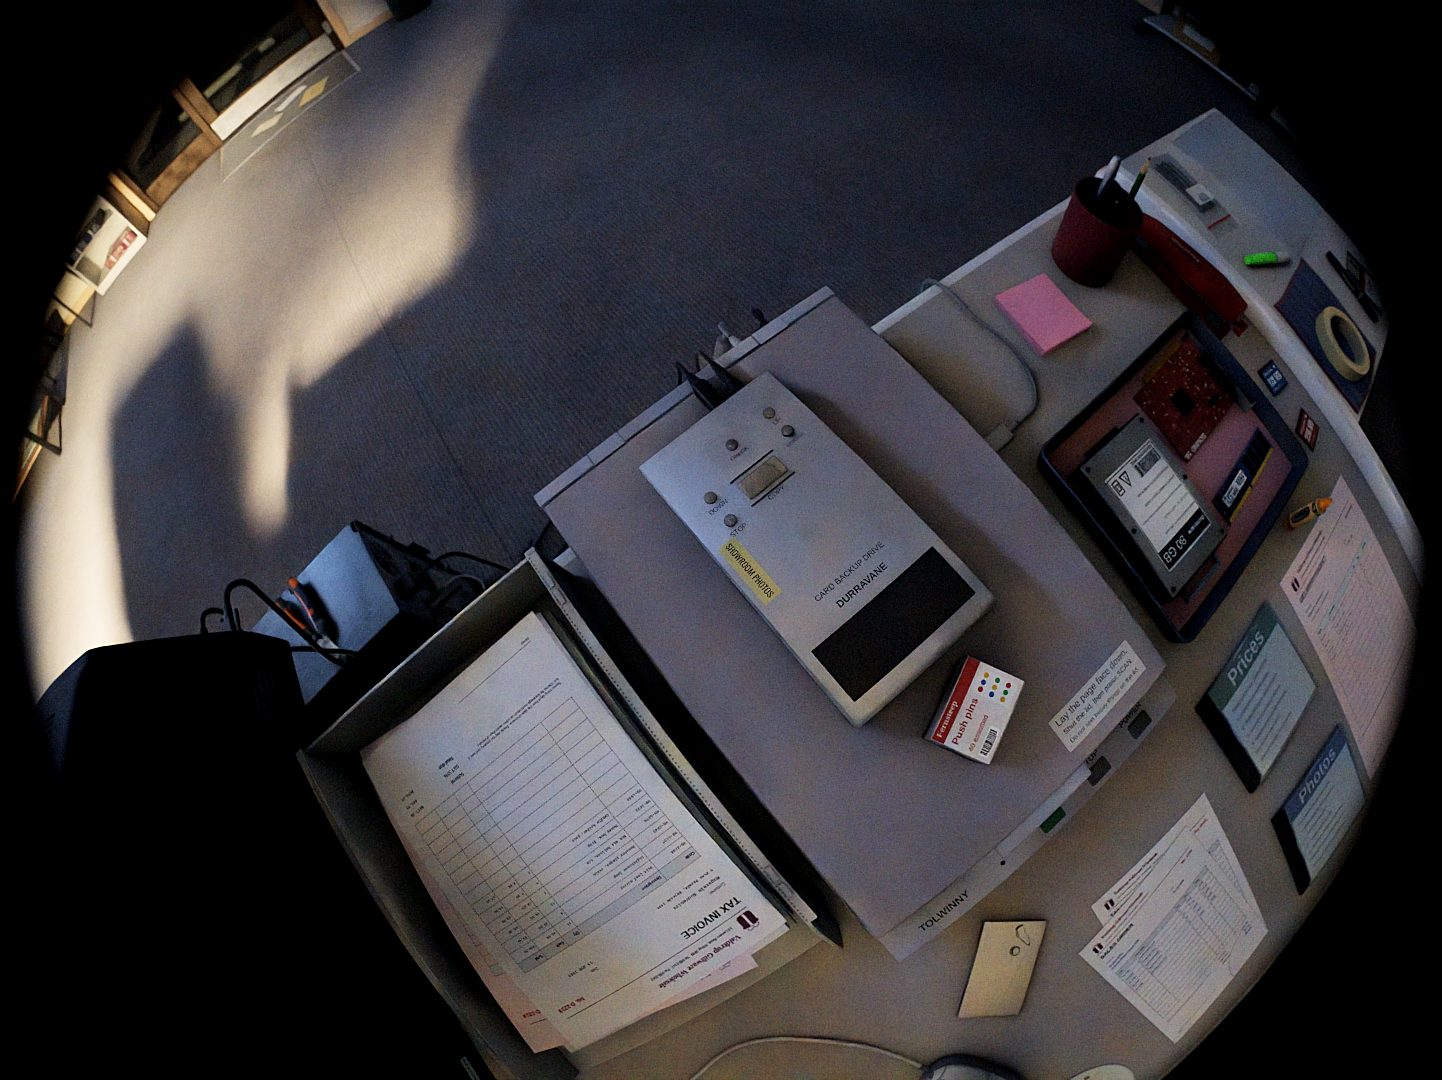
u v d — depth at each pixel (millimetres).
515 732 445
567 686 451
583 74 1829
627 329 1443
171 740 326
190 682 376
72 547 1614
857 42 1734
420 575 915
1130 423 480
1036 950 391
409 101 1981
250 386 1608
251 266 1816
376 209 1754
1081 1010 368
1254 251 552
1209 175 595
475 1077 331
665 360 1405
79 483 1711
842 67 1686
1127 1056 337
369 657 730
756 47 1768
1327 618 423
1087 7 1803
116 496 1620
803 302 508
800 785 404
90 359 1988
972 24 1748
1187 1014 337
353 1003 295
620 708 453
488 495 1366
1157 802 416
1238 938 351
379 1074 255
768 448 442
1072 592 415
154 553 1498
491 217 1634
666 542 462
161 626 1414
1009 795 382
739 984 413
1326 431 476
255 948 262
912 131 1556
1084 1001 370
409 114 1939
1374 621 407
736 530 425
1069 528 494
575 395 1408
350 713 441
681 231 1516
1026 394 533
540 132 1739
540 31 2012
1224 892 372
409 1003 343
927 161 1512
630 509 473
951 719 377
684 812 416
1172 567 440
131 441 1684
